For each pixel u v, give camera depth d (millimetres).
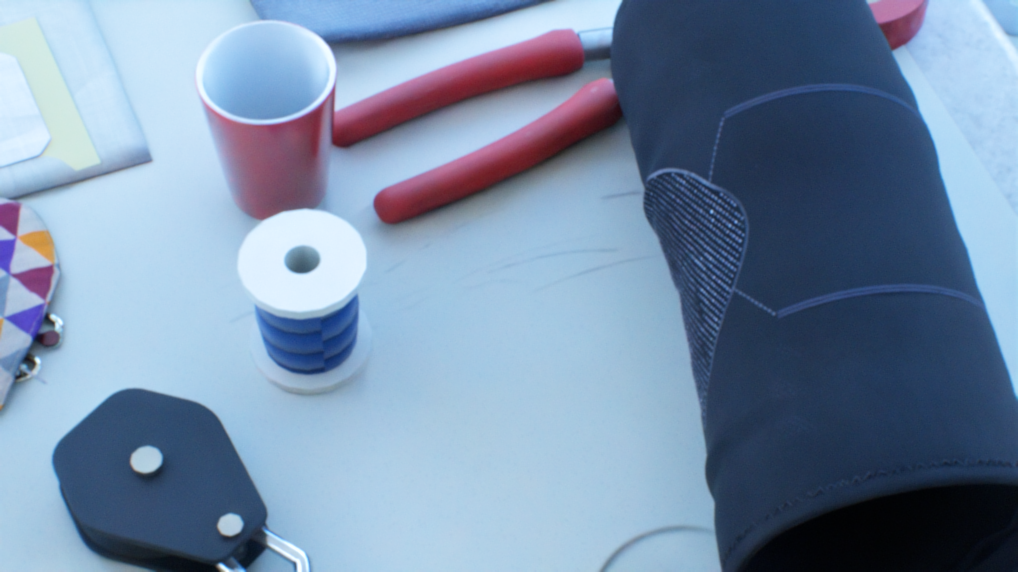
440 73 791
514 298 746
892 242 651
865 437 601
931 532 683
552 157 784
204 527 668
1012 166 786
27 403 716
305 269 709
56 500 694
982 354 637
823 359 624
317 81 745
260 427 712
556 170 781
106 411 693
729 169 676
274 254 696
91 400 718
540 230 764
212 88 736
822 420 610
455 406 718
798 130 673
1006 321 743
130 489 675
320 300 685
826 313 633
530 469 704
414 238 761
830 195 660
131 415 692
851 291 636
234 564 667
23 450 705
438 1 824
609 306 744
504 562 683
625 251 759
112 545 678
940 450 597
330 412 716
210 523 669
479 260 755
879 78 696
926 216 666
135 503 672
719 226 673
